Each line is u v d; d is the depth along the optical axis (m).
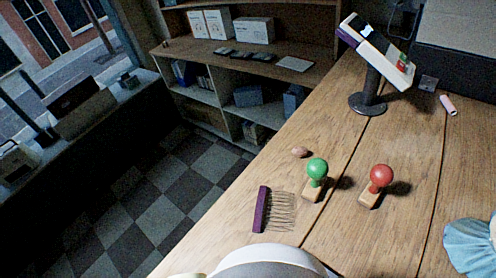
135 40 1.774
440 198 0.268
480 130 0.328
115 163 1.677
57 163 1.285
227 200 0.350
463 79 0.376
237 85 1.427
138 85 1.681
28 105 3.939
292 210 0.316
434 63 0.401
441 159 0.312
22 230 1.186
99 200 1.606
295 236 0.287
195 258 0.290
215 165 1.642
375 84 0.387
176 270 0.281
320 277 0.075
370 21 0.783
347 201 0.306
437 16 0.345
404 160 0.329
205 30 1.347
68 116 1.285
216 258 0.286
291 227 0.298
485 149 0.299
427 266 0.215
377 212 0.282
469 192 0.260
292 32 1.065
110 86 1.835
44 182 1.243
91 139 1.443
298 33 1.047
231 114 1.495
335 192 0.321
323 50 0.965
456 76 0.383
